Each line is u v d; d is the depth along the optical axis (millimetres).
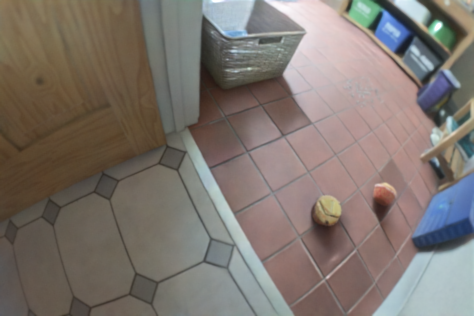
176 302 417
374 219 622
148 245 473
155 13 299
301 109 802
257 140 689
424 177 780
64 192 476
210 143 652
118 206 503
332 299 474
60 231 421
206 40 691
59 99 279
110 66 301
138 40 294
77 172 461
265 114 751
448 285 303
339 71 1024
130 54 307
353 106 893
